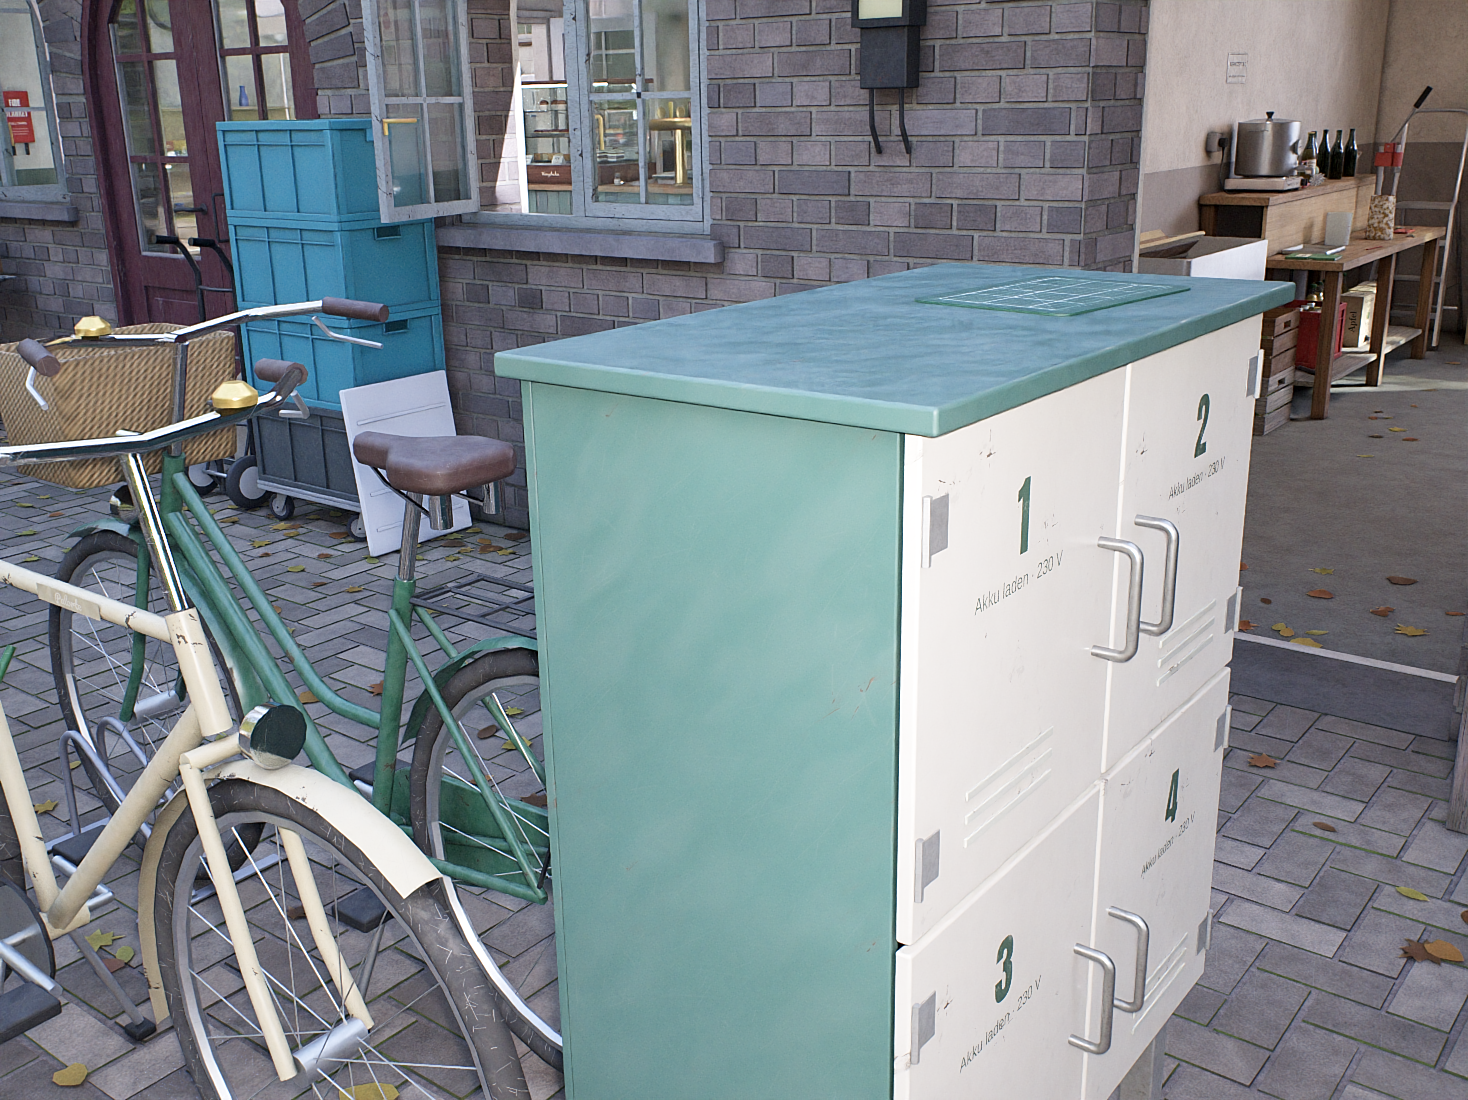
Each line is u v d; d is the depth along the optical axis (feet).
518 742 6.983
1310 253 21.253
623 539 3.742
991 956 3.894
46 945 6.633
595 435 3.711
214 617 8.100
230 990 7.978
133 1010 7.553
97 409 7.701
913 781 3.362
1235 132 22.137
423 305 15.941
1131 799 4.588
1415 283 28.526
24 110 20.287
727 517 3.503
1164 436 4.286
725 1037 3.974
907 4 11.601
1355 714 11.173
